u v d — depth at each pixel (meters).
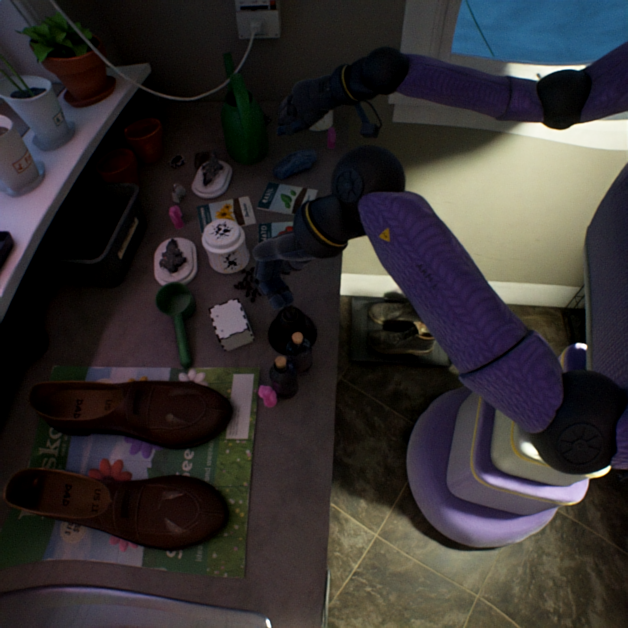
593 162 1.120
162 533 0.478
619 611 1.173
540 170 1.186
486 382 0.324
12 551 0.495
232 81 0.776
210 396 0.579
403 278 0.349
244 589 0.478
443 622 1.140
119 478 0.550
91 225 0.737
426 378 1.601
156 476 0.553
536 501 0.985
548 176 1.200
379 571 1.241
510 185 1.254
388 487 1.386
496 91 0.557
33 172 0.576
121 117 0.996
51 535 0.501
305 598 0.472
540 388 0.301
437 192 1.309
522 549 1.247
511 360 0.311
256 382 0.627
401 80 0.554
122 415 0.533
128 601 0.461
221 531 0.515
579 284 1.645
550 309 1.767
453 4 0.883
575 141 1.056
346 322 1.746
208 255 0.725
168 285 0.676
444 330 0.339
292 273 0.747
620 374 0.441
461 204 1.344
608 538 1.256
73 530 0.506
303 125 0.663
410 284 0.345
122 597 0.463
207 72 1.013
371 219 0.350
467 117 1.056
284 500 0.539
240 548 0.503
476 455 1.004
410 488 1.383
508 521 1.147
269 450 0.575
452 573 1.223
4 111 0.716
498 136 1.108
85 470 0.554
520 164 1.180
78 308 0.711
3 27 0.718
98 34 0.866
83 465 0.558
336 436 1.483
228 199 0.855
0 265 0.491
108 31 0.901
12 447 0.571
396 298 1.810
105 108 0.703
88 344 0.671
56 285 0.740
